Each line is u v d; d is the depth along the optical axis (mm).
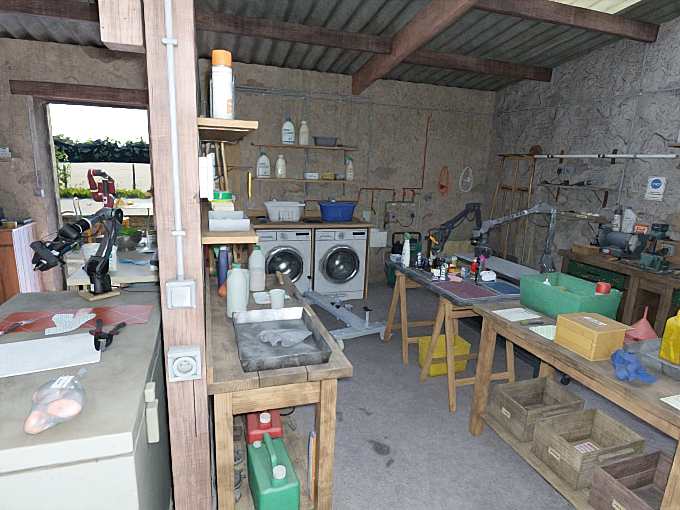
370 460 2170
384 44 3720
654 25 3404
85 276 2185
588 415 2109
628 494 1561
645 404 1393
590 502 1723
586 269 3430
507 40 3818
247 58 4272
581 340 1692
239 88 4388
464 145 5426
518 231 5100
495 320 2124
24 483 972
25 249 3816
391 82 4927
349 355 3361
